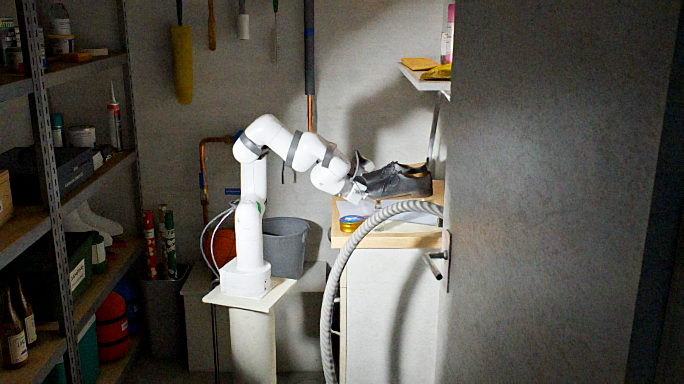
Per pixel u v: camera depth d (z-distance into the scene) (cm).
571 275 91.2
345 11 277.0
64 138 276.8
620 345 78.8
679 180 71.3
